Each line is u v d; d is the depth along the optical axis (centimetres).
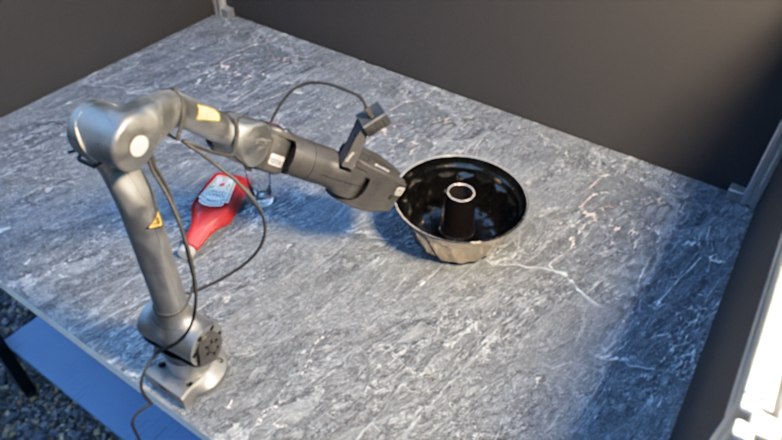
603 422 94.7
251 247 120.8
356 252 120.2
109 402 161.8
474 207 117.7
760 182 127.8
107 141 66.1
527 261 119.1
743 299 81.4
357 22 168.0
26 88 154.2
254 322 107.6
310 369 100.8
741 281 93.4
